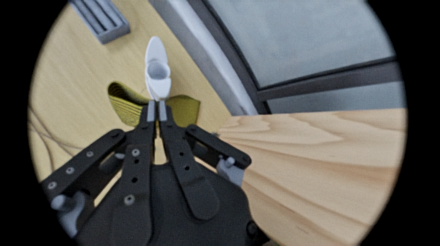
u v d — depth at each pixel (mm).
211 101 292
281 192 88
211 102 292
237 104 454
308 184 77
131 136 54
